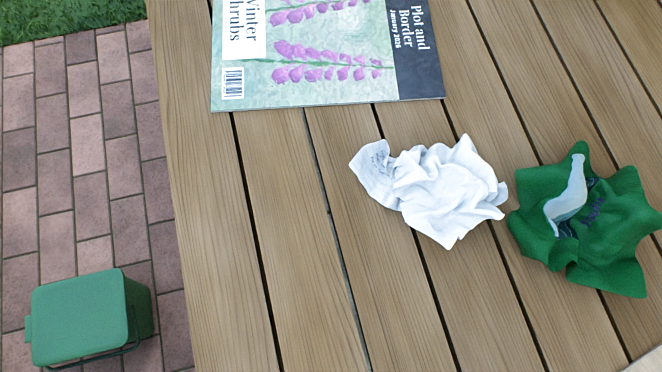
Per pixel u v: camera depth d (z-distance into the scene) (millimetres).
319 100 489
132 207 1203
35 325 905
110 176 1234
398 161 412
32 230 1178
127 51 1383
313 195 455
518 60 516
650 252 438
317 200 453
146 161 1255
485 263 432
